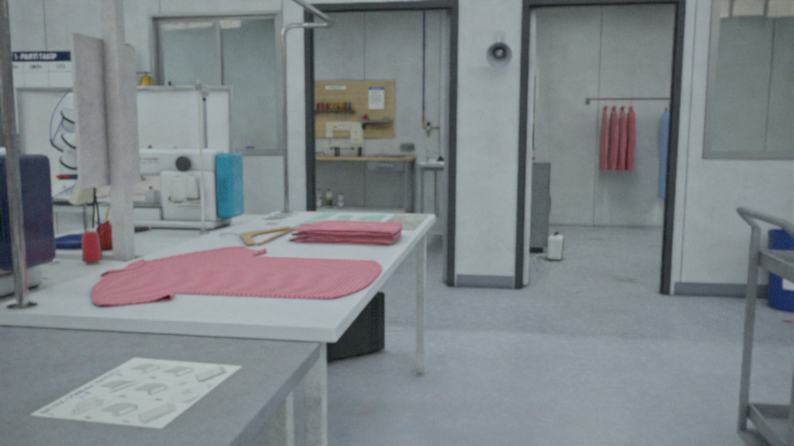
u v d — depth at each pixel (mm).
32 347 1249
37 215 1697
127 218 2224
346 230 2418
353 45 9033
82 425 916
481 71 5069
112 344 1268
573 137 8741
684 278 5027
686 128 4895
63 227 5767
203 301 1595
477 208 5201
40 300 1599
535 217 6771
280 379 1090
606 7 8484
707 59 4816
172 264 2020
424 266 3298
